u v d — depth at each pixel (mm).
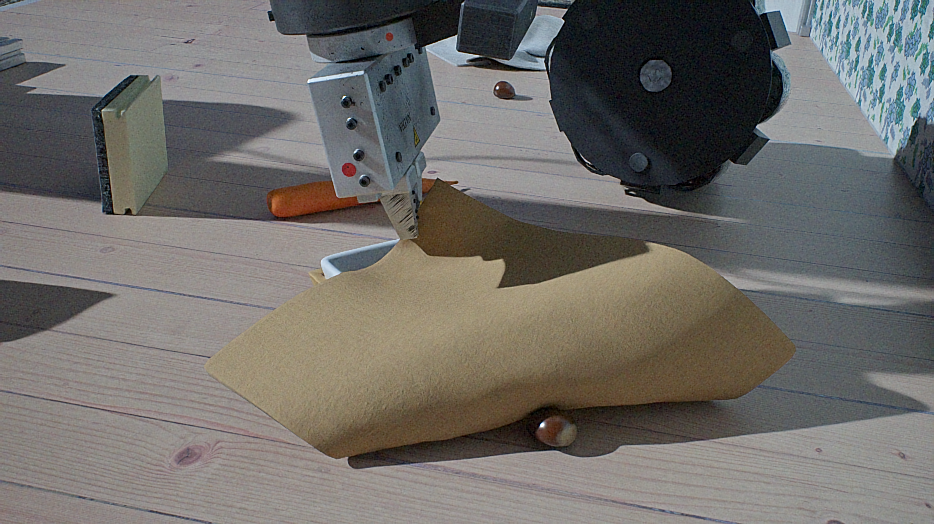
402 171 524
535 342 499
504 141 996
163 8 1517
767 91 772
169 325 603
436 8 513
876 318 675
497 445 509
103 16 1434
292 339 513
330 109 489
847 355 623
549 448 510
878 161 1014
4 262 669
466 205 583
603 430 528
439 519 452
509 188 869
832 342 638
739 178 935
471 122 1051
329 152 500
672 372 519
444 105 1107
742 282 716
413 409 486
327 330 515
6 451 478
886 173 979
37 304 617
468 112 1086
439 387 488
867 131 1119
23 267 664
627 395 516
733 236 798
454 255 587
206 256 698
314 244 730
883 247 796
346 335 510
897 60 1069
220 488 463
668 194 881
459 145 974
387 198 562
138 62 1198
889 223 848
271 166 882
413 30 520
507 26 461
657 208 846
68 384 536
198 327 603
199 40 1330
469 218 585
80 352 568
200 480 467
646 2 797
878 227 838
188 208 779
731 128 790
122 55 1225
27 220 737
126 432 499
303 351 504
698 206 857
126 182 746
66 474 465
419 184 585
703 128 800
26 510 440
